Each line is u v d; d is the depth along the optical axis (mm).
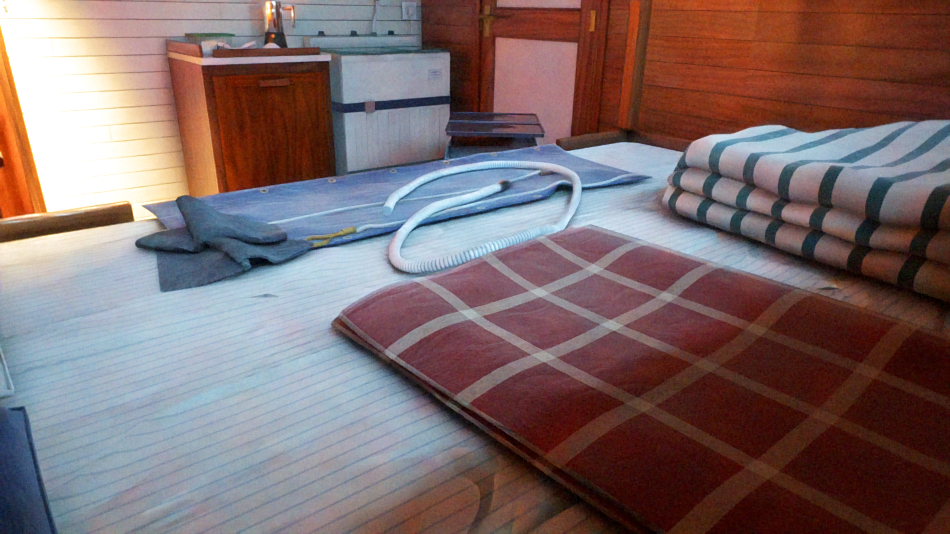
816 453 517
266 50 2547
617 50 2515
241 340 734
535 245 890
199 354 705
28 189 2076
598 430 535
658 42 2364
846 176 916
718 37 2179
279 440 572
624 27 2465
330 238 1030
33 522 367
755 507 456
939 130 1113
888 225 895
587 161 1609
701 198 1137
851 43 1866
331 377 664
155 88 2788
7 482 383
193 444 566
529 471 538
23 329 753
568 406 564
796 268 975
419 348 655
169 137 2875
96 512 489
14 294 842
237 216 1046
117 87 2689
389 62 2963
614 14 2487
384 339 673
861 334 675
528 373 612
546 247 891
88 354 697
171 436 576
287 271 925
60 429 582
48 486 514
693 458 503
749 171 1044
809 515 450
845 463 506
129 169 2815
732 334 701
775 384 610
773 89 2073
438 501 504
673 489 474
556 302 765
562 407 563
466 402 584
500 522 485
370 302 724
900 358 639
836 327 690
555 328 704
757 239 1054
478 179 1426
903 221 872
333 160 2905
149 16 2679
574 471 501
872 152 1108
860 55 1855
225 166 2597
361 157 3026
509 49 3006
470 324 696
